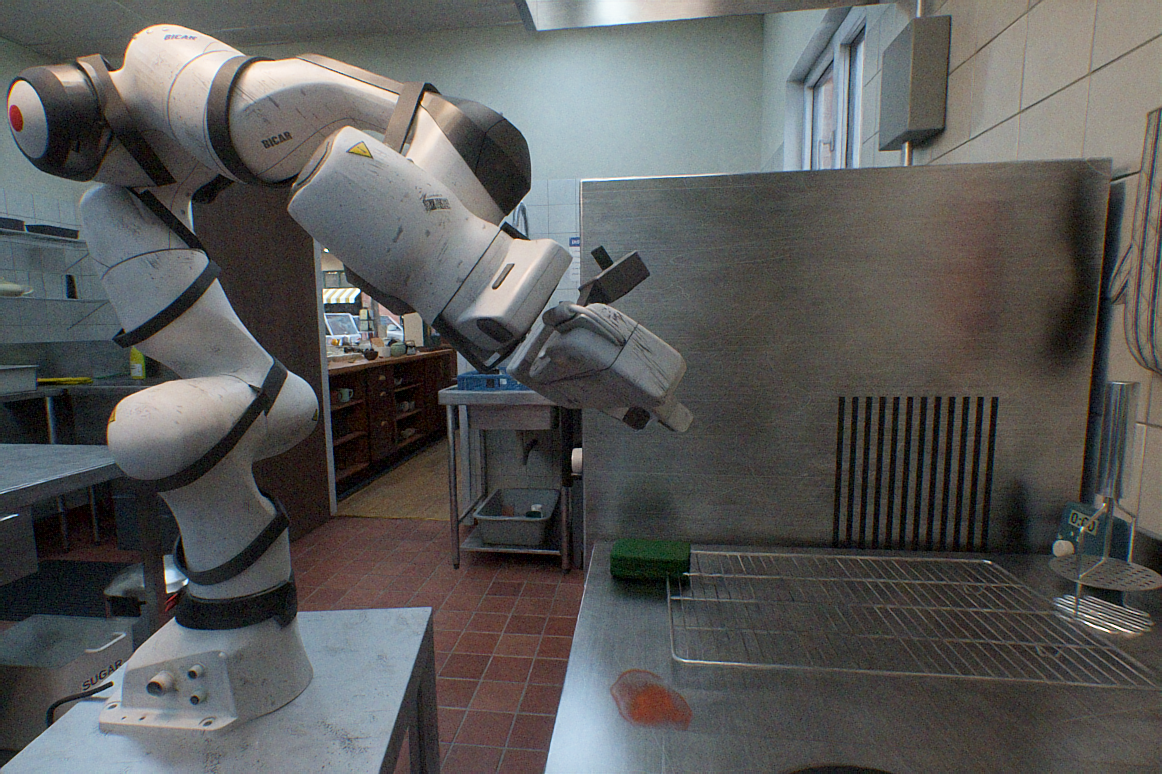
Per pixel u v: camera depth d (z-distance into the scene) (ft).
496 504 11.081
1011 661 1.743
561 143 10.860
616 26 10.494
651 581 2.446
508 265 1.292
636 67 10.533
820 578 2.346
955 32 3.893
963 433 2.688
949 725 1.551
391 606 8.554
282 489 10.772
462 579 9.446
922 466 2.729
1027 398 2.637
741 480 2.847
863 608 2.076
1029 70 3.145
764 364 2.768
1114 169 2.575
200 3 9.900
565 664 7.046
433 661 3.091
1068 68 2.857
